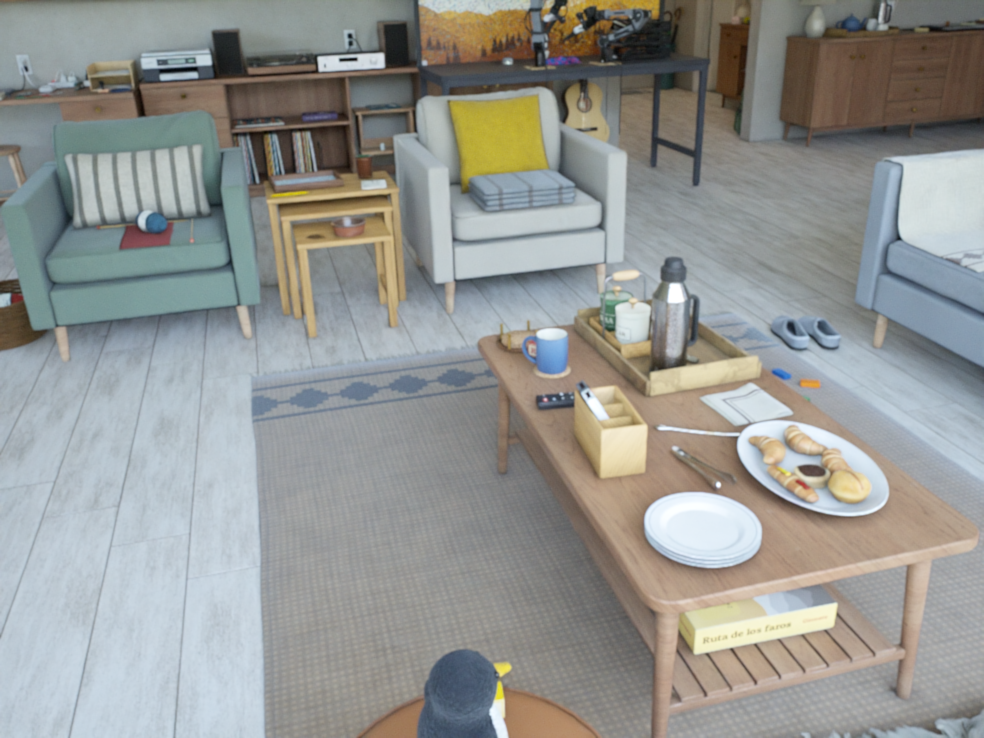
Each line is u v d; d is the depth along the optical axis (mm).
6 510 2507
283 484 2571
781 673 1647
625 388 2128
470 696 1022
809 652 1694
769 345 3374
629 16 5588
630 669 1853
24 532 2403
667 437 1902
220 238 3427
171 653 1953
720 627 1680
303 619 2029
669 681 1564
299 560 2234
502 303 3915
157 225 3399
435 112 3976
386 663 1892
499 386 2447
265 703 1802
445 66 5601
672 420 1972
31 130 5781
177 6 5713
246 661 1923
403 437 2806
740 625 1690
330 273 4387
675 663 1679
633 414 1781
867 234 3190
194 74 5535
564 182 3670
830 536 1559
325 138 6265
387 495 2499
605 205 3759
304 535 2333
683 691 1614
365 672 1870
